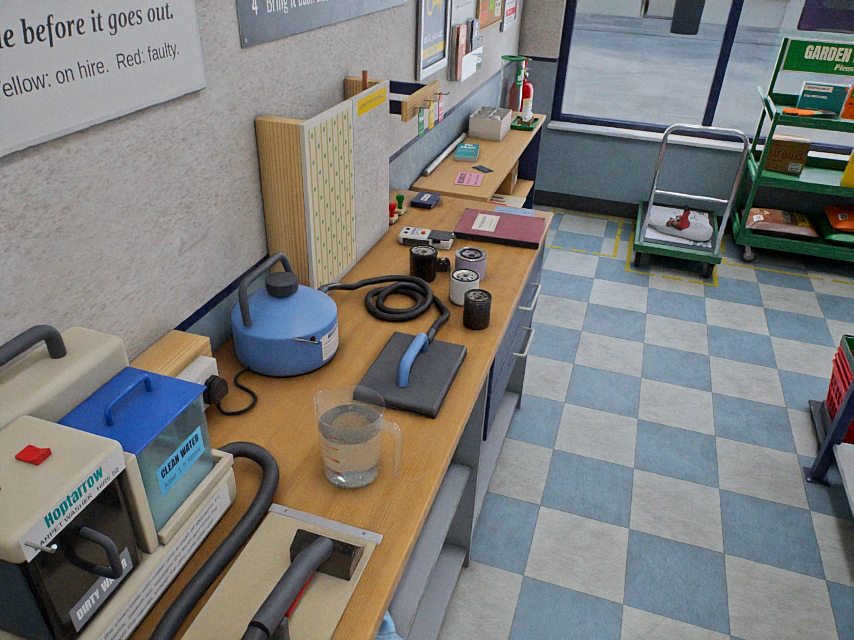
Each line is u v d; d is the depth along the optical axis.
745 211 3.805
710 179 4.234
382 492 1.142
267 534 1.047
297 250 1.603
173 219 1.266
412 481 1.167
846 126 3.443
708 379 2.936
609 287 3.647
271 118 1.469
